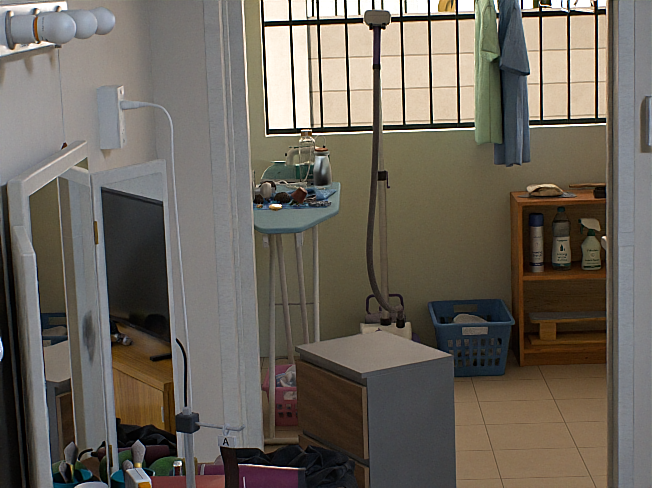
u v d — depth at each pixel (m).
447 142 6.387
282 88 8.775
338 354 4.440
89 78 2.765
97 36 2.866
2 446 2.017
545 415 5.559
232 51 3.759
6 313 2.064
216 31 3.593
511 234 6.414
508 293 6.504
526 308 6.504
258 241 6.484
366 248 5.858
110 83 2.999
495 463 5.036
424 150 6.396
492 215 6.442
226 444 1.888
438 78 8.804
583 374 6.101
